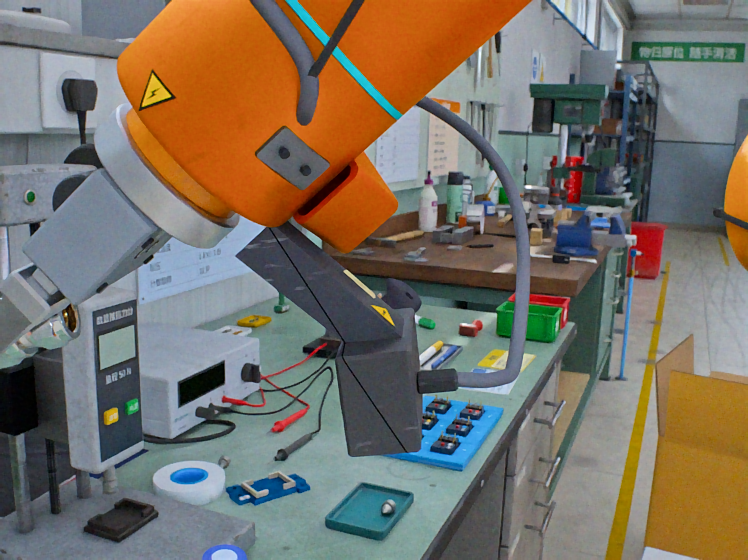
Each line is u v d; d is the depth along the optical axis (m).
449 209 2.976
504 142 4.079
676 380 1.824
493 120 3.664
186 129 0.274
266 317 1.663
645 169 8.999
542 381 1.333
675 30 9.999
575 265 2.093
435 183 2.923
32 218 0.646
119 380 0.679
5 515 0.787
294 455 0.982
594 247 2.330
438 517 0.833
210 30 0.269
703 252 8.376
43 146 1.171
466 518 1.405
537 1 4.528
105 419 0.664
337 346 1.389
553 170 4.054
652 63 10.200
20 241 1.149
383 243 2.312
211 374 1.061
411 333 0.334
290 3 0.261
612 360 4.156
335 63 0.269
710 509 1.845
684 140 10.221
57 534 0.702
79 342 0.642
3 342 0.325
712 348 4.450
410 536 0.792
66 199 0.314
